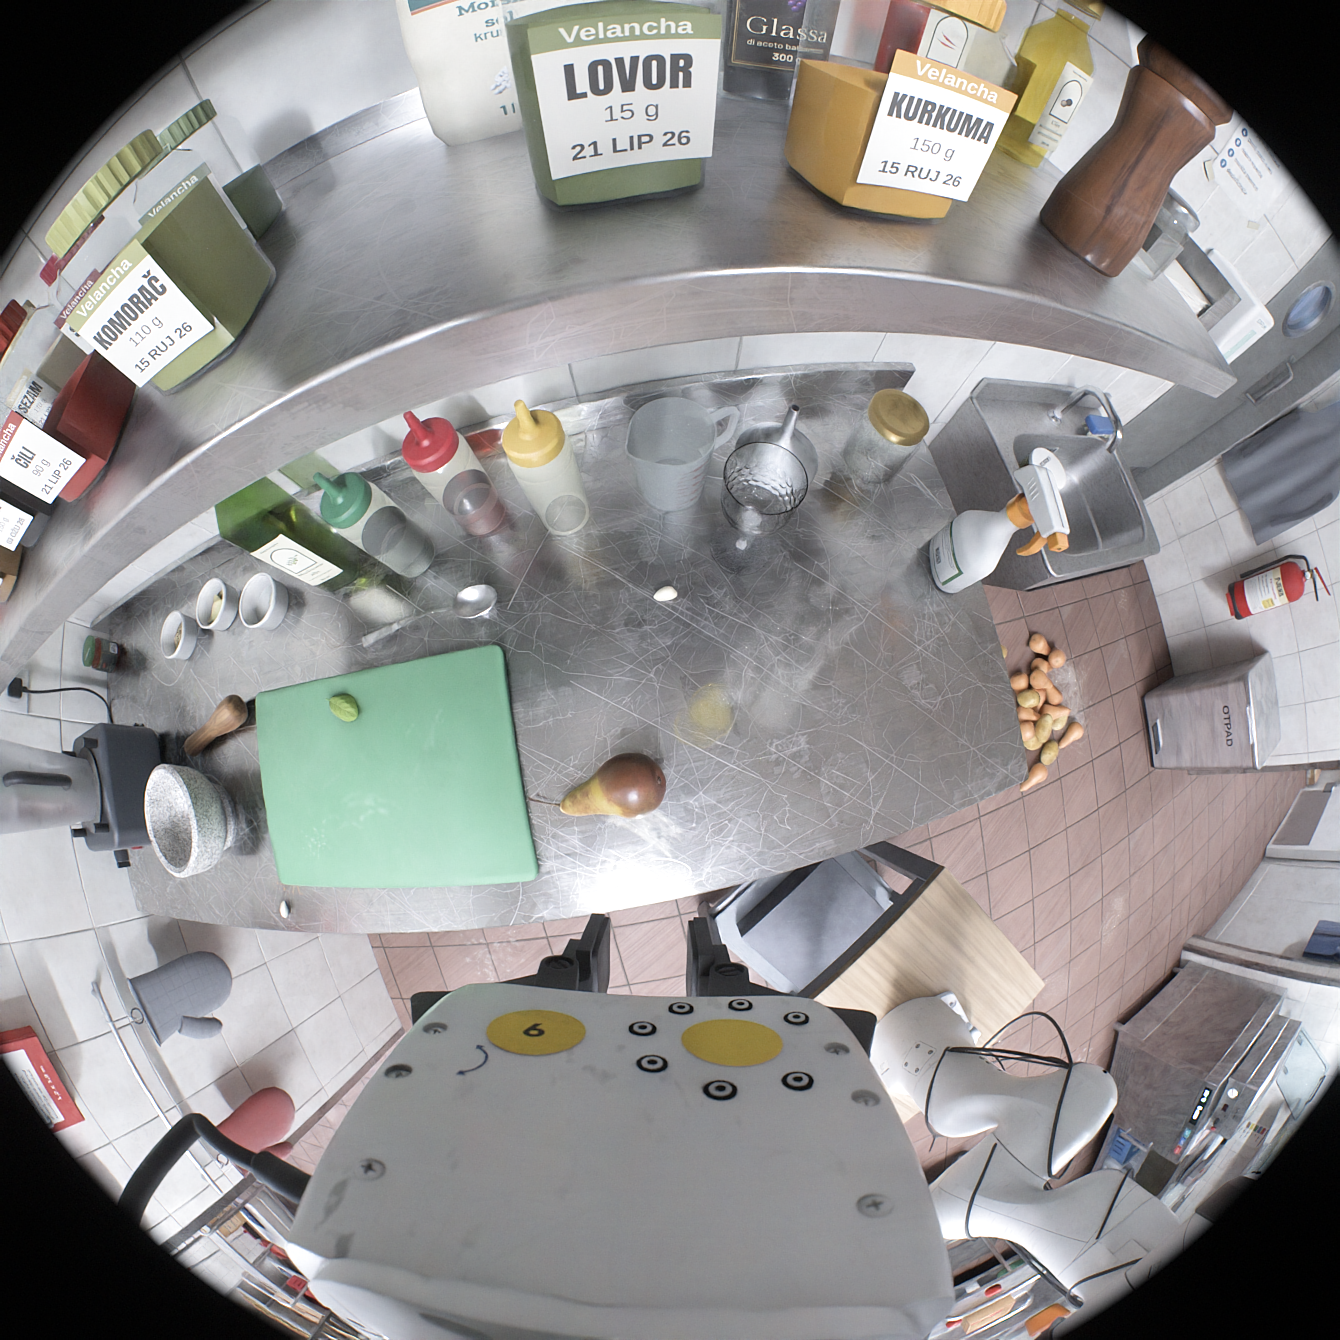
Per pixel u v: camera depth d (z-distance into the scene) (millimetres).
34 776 195
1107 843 1339
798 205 118
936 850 1348
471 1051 67
